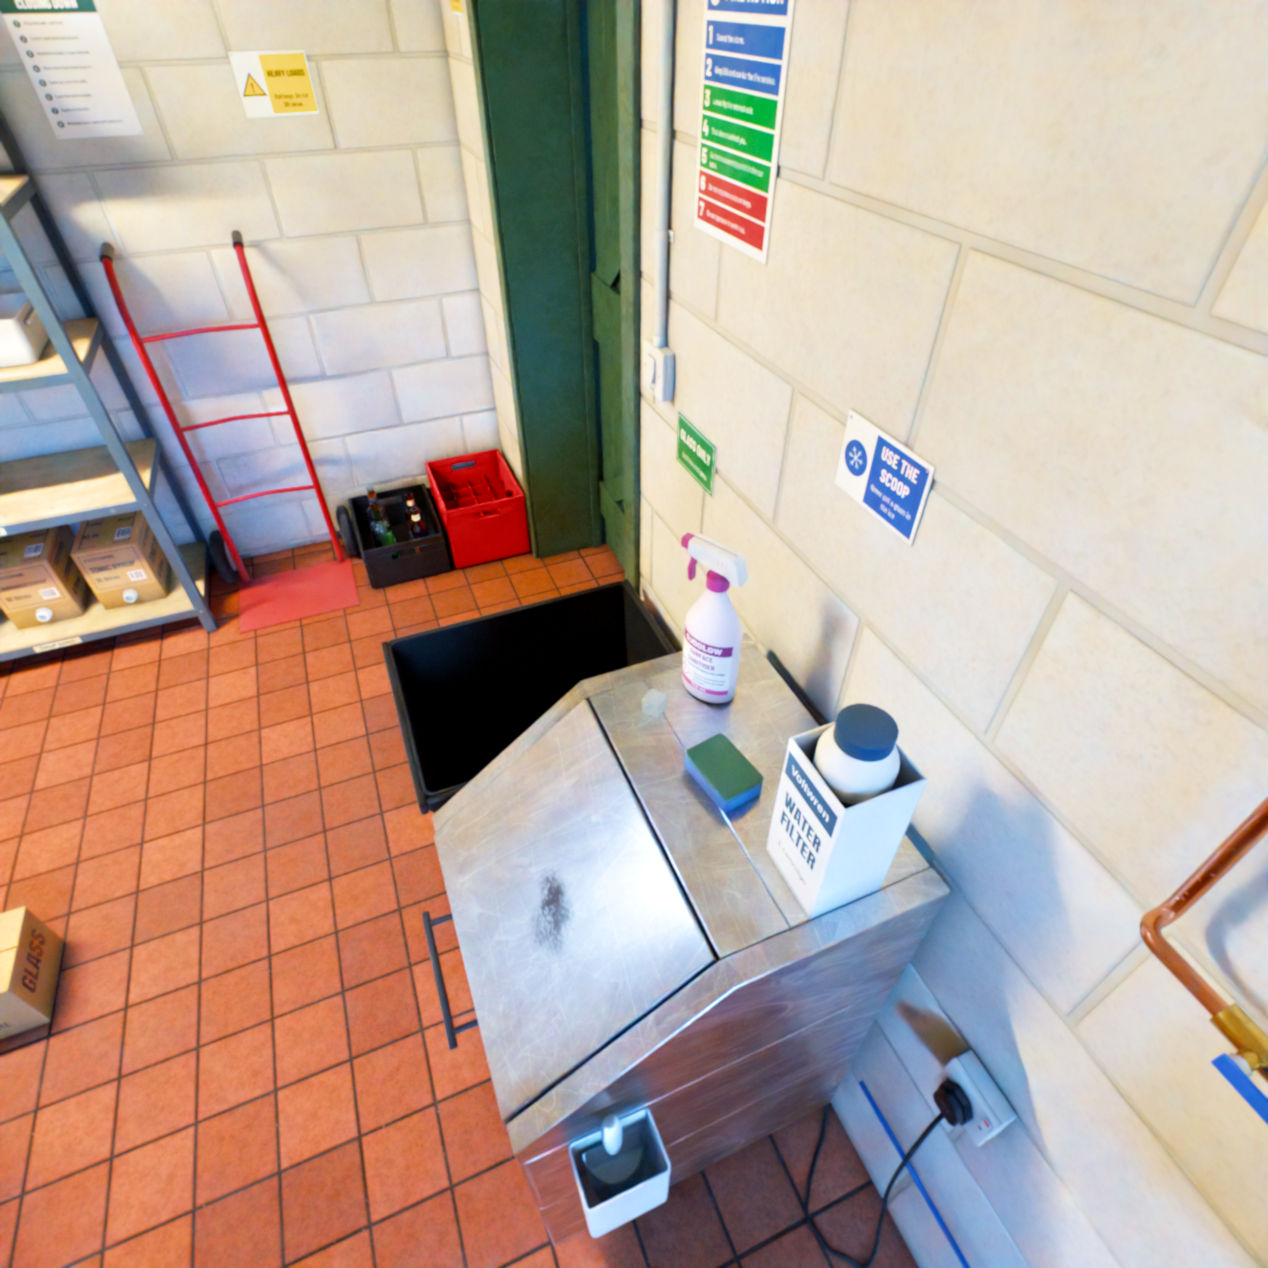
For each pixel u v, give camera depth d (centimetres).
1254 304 46.4
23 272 179.2
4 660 236.6
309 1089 152.6
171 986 168.2
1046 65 54.7
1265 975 57.2
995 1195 101.7
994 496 69.8
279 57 204.5
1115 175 52.2
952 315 68.8
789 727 105.7
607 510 277.0
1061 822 73.1
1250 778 54.3
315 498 287.6
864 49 70.3
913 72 65.8
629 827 95.0
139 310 228.2
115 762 216.0
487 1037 93.6
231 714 229.9
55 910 181.9
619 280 213.2
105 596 246.1
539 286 225.3
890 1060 120.8
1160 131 48.8
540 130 199.8
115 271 220.0
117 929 178.2
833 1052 115.3
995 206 61.7
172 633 258.3
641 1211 96.2
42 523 215.9
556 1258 132.6
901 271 73.4
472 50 187.5
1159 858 63.3
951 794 87.7
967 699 80.8
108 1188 140.4
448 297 260.8
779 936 82.8
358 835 197.6
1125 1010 71.3
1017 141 58.4
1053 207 57.0
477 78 190.0
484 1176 141.5
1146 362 53.5
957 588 77.8
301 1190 140.0
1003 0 56.4
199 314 235.0
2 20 181.1
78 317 223.4
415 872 189.4
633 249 128.1
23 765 215.3
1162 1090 69.6
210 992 167.2
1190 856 60.5
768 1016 89.7
